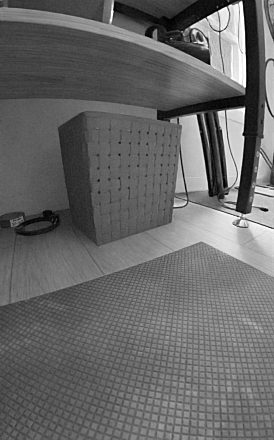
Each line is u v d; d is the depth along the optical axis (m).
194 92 0.499
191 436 0.104
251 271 0.336
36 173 0.665
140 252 0.428
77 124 0.356
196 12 0.494
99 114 0.335
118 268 0.367
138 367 0.173
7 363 0.157
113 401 0.136
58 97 0.518
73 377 0.157
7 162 0.589
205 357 0.180
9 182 0.616
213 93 0.488
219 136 0.828
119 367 0.172
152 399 0.139
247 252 0.420
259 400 0.124
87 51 0.268
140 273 0.342
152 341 0.206
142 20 0.588
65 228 0.562
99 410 0.127
